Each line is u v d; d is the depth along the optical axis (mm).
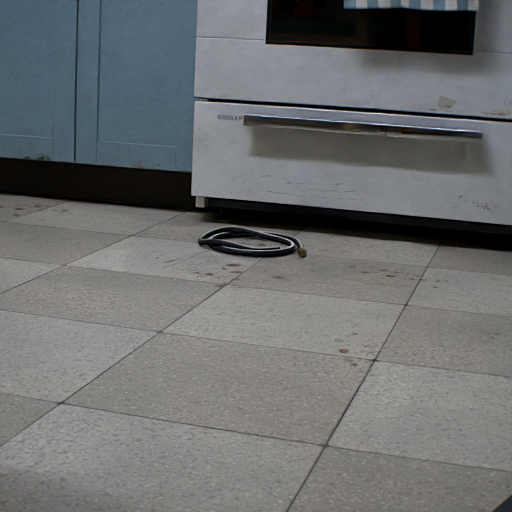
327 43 2048
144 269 1755
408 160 2050
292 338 1389
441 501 902
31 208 2302
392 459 993
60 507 854
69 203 2393
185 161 2265
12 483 894
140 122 2287
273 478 937
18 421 1041
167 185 2378
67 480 908
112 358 1265
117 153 2308
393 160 2058
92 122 2312
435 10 1913
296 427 1067
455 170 2026
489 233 2261
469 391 1202
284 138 2115
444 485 936
